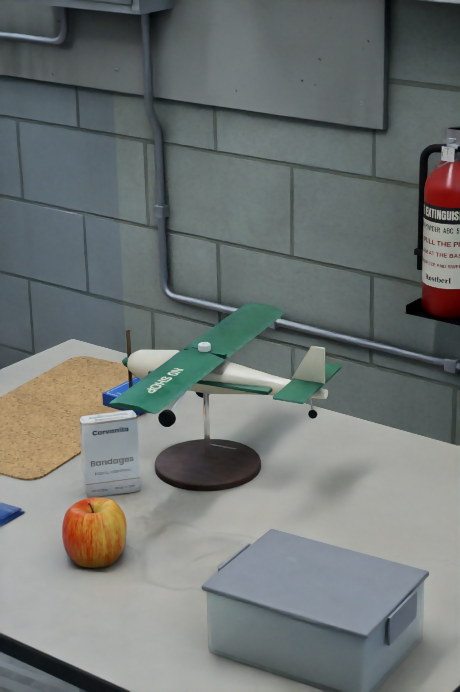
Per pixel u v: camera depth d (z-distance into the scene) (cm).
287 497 190.3
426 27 287.0
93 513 173.0
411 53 290.7
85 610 166.0
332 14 297.0
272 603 151.0
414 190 299.7
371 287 313.4
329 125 307.6
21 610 166.3
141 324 358.4
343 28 296.4
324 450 203.0
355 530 181.8
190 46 321.5
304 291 324.7
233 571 157.1
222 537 180.9
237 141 323.7
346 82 299.8
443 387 309.7
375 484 193.2
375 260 310.7
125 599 168.0
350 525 183.0
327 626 147.4
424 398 313.5
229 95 319.0
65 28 338.6
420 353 309.0
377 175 304.0
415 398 315.0
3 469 199.0
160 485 194.3
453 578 170.7
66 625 163.2
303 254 321.8
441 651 156.9
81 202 358.5
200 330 347.1
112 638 160.6
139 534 182.1
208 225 336.0
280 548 161.4
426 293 291.2
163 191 339.6
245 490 192.4
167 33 324.3
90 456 189.1
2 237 379.7
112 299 361.9
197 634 160.9
